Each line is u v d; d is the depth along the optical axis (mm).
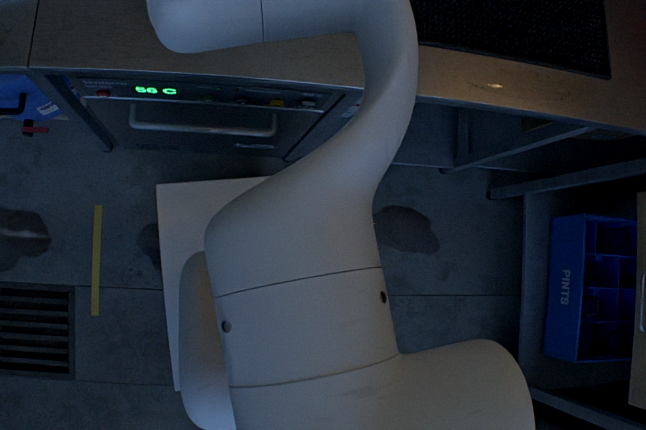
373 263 251
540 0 964
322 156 241
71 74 813
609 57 988
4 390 1532
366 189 257
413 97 274
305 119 1130
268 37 298
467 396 231
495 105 938
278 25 287
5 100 1250
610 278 1647
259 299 231
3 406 1528
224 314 244
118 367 1620
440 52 919
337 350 226
